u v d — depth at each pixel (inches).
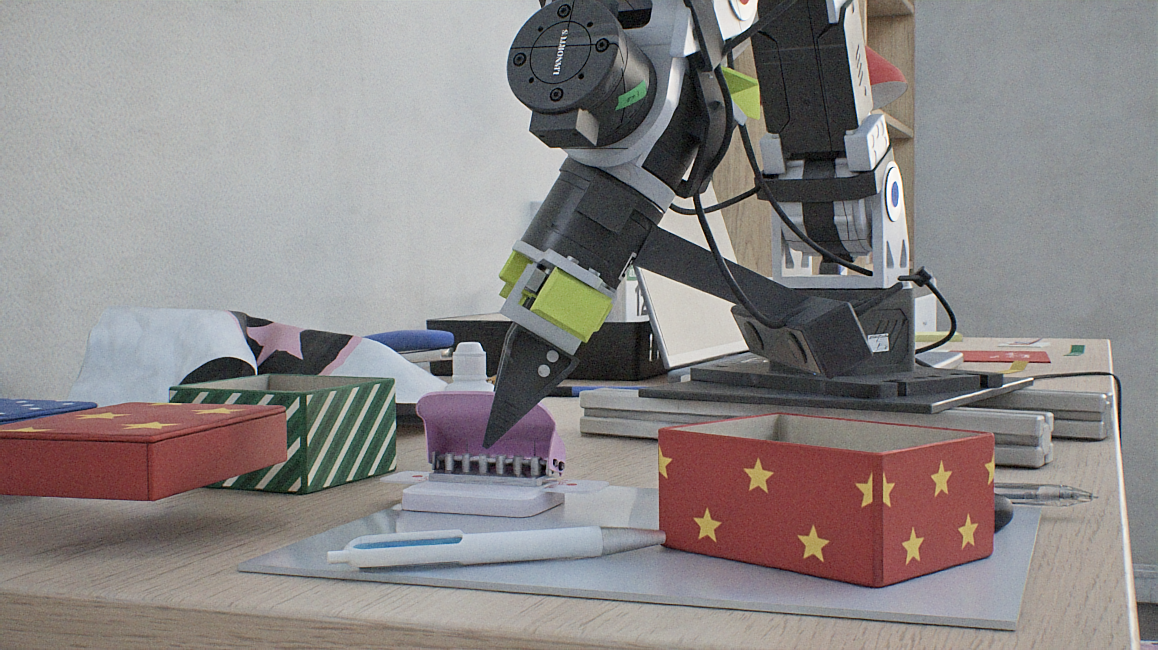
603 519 26.61
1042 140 138.56
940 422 34.15
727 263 28.35
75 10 43.44
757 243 111.44
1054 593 21.19
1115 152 136.42
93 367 37.35
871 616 19.73
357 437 32.08
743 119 28.79
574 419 43.65
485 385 34.78
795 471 21.89
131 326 38.83
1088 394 37.87
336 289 58.41
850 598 20.44
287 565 22.91
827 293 37.33
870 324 37.54
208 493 30.68
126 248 45.79
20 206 41.29
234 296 51.53
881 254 37.24
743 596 20.61
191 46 48.99
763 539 22.39
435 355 51.18
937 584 21.25
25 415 29.19
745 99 28.83
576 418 43.91
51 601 21.97
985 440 22.82
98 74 44.45
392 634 20.04
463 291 70.08
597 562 22.94
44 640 22.05
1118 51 135.92
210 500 29.80
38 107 41.95
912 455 21.39
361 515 27.96
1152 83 135.06
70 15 43.23
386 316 62.53
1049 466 33.49
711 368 40.07
